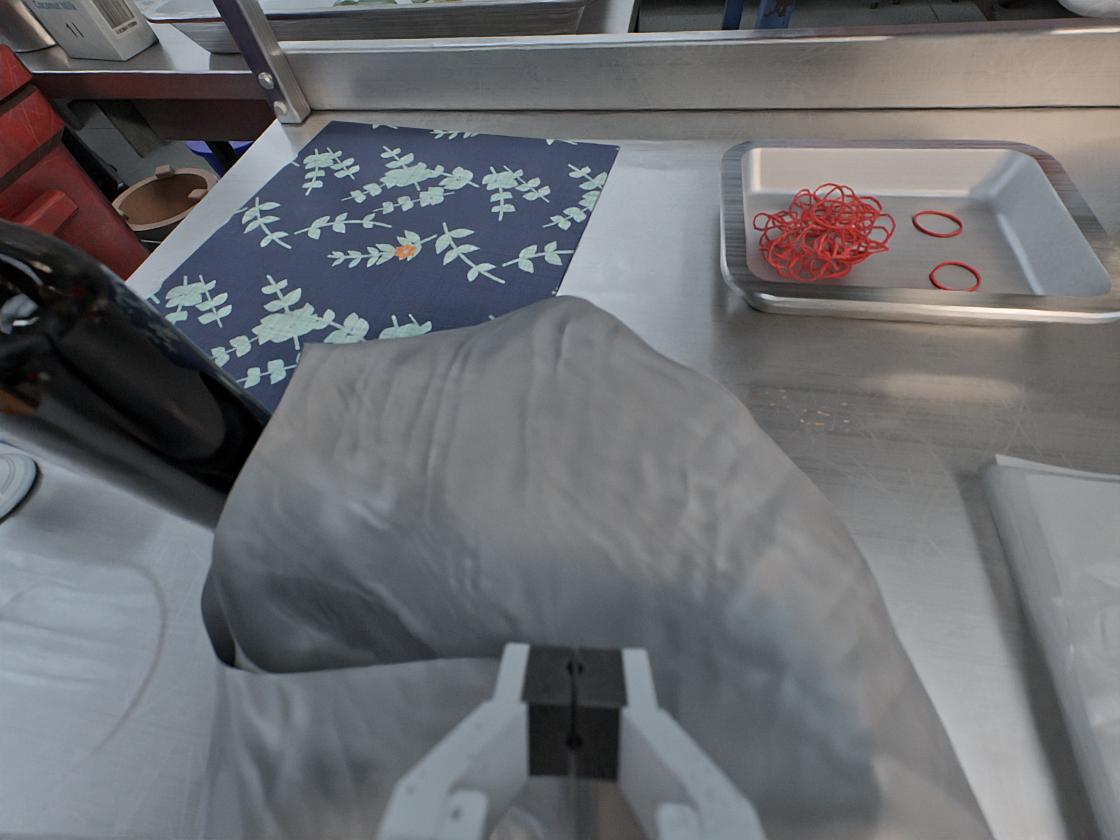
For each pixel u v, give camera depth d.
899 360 0.251
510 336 0.166
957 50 0.341
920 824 0.096
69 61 0.577
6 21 0.577
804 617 0.110
